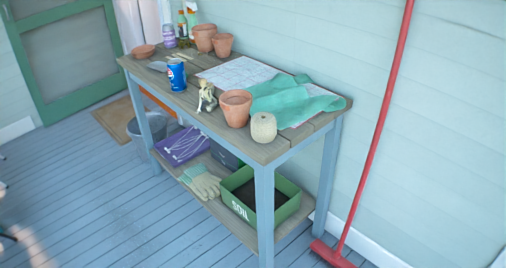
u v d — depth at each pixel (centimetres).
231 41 139.1
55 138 232.8
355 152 123.5
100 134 235.3
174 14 182.2
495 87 72.6
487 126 78.6
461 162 89.3
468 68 76.7
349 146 124.8
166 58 145.8
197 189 155.7
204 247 154.0
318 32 111.3
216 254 150.6
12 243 149.6
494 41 68.0
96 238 156.6
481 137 81.1
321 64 117.0
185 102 111.3
